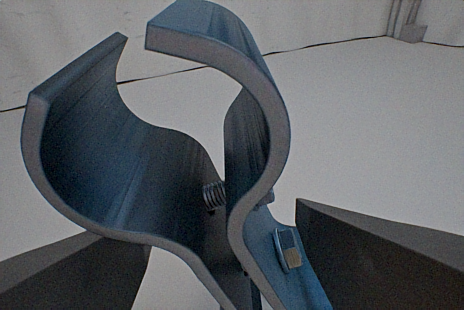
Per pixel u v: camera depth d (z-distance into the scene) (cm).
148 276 19.8
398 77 45.6
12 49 42.4
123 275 6.9
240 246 6.1
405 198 23.8
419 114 35.3
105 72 7.1
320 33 61.8
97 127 7.0
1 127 40.8
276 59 56.1
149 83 50.2
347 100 39.6
